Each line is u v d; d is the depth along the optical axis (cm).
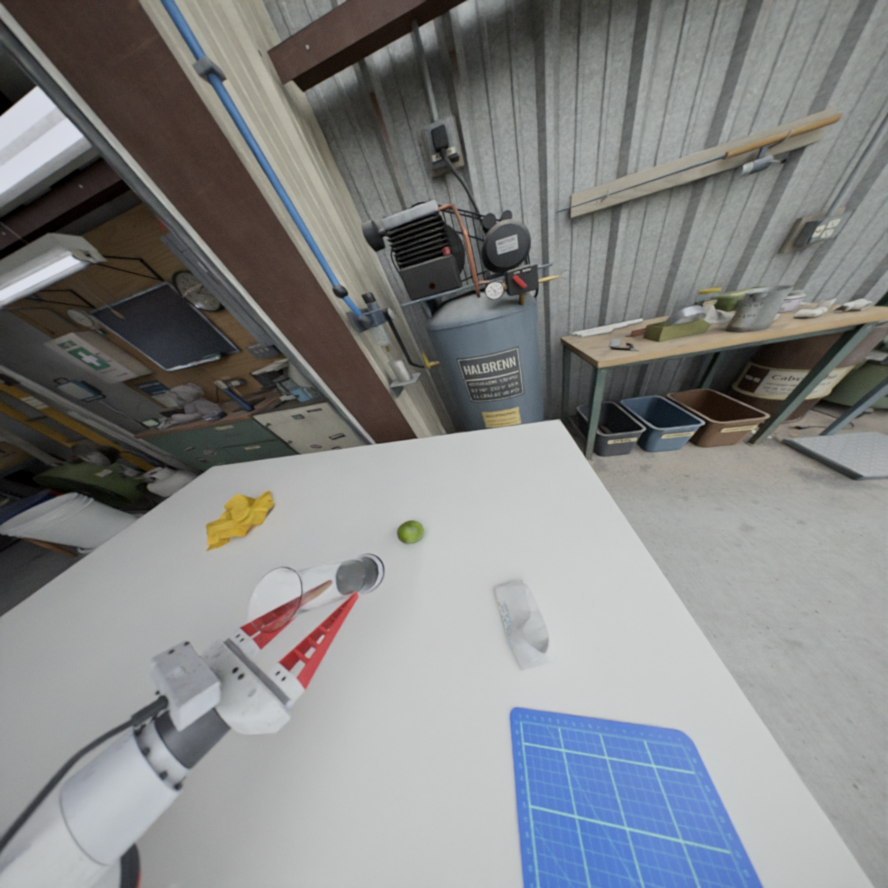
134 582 73.0
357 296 99.7
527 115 89.5
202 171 56.8
